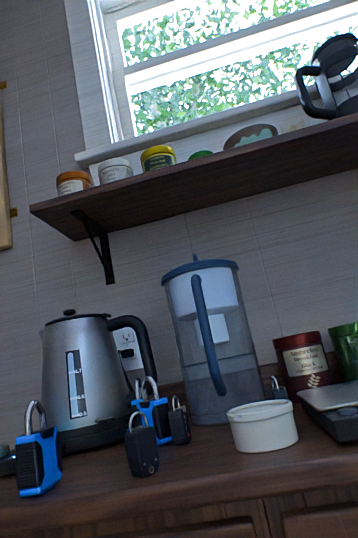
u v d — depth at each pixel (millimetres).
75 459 524
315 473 309
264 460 342
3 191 955
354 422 332
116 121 1015
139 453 363
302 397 479
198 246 844
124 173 794
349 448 327
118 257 875
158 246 862
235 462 354
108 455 506
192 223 860
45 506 345
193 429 573
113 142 953
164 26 2279
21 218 953
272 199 836
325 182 822
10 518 348
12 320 890
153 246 865
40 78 1049
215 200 830
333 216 801
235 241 830
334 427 335
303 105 689
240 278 808
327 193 815
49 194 953
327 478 306
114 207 765
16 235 944
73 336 626
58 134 992
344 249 781
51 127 1002
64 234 849
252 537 321
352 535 307
